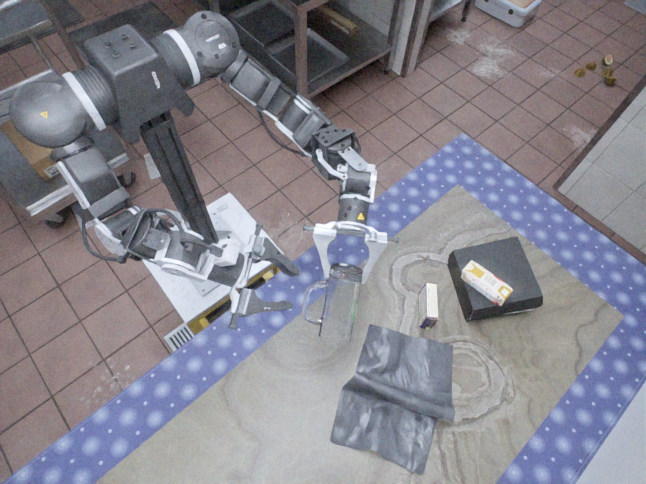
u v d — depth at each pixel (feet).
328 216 6.645
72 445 2.786
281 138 7.427
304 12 5.702
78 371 5.333
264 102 2.823
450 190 3.946
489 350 3.195
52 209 5.919
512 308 3.122
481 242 3.672
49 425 5.017
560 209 3.890
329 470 2.758
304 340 3.184
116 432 2.834
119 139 5.959
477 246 3.298
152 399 2.946
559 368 3.145
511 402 3.011
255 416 2.906
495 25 9.327
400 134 7.581
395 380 3.053
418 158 7.311
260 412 2.920
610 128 5.806
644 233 6.300
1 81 7.902
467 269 3.073
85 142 2.358
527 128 7.762
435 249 3.621
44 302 5.776
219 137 7.393
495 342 3.228
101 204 2.465
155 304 5.813
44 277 5.961
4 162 6.136
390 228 3.722
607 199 6.447
